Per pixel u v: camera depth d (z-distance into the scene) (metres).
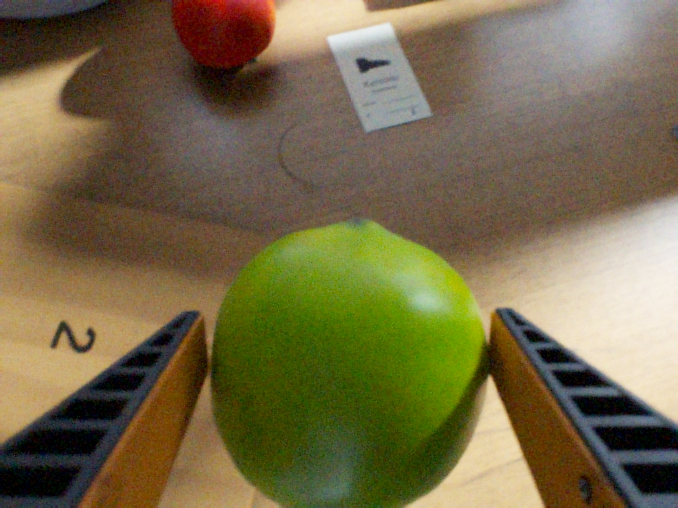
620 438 0.085
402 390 0.106
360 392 0.105
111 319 0.310
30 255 0.323
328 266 0.115
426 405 0.108
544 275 0.341
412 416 0.107
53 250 0.325
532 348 0.109
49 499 0.071
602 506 0.074
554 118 0.388
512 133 0.382
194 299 0.316
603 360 0.321
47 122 0.375
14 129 0.372
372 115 0.384
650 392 0.314
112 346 0.304
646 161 0.376
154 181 0.359
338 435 0.107
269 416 0.110
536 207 0.360
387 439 0.107
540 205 0.360
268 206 0.354
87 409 0.095
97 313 0.311
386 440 0.107
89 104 0.382
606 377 0.098
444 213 0.356
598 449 0.079
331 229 0.130
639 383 0.316
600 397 0.093
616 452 0.078
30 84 0.387
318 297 0.110
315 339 0.107
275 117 0.382
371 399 0.105
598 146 0.380
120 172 0.361
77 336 0.305
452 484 0.292
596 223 0.356
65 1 0.401
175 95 0.387
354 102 0.388
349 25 0.417
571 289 0.338
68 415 0.093
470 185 0.365
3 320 0.308
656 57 0.414
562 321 0.329
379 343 0.106
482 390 0.122
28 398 0.291
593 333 0.327
